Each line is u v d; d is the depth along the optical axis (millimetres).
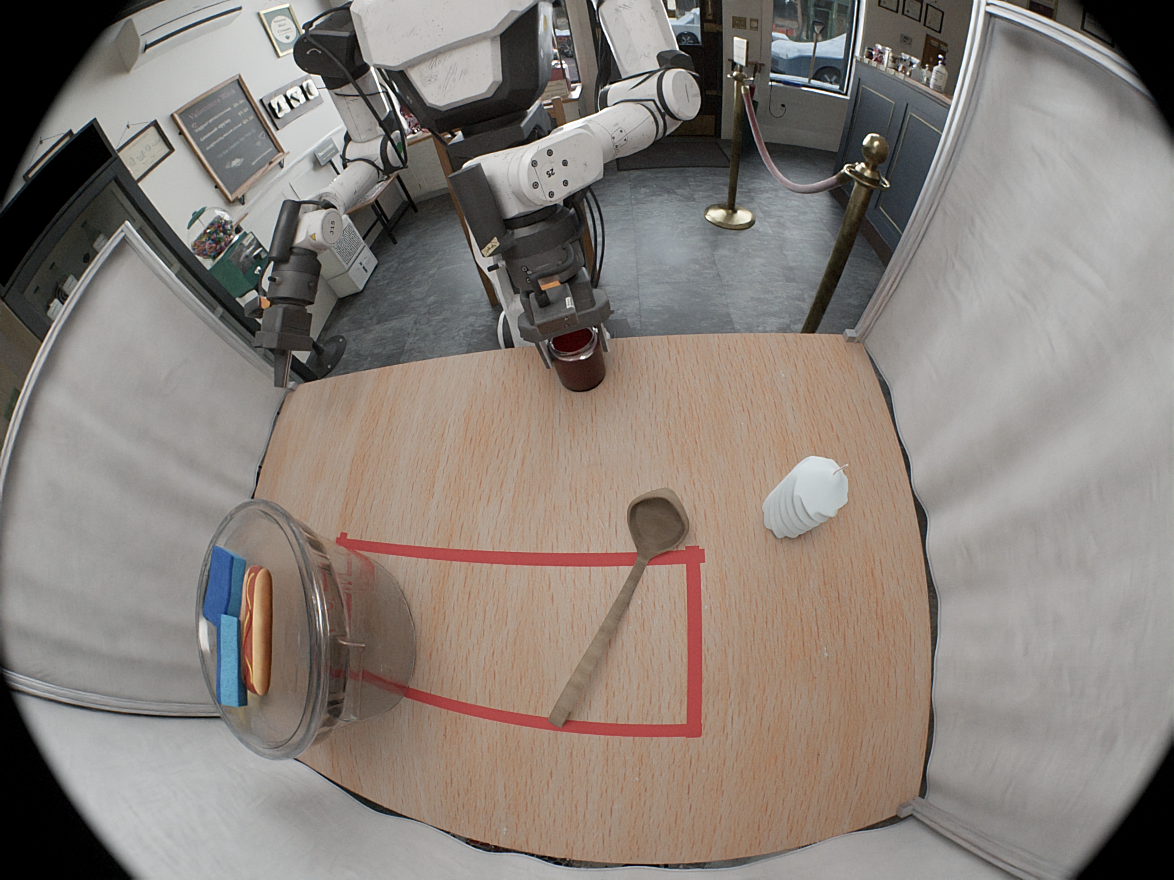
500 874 221
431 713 381
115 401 233
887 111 1051
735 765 315
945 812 147
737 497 468
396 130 471
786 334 571
